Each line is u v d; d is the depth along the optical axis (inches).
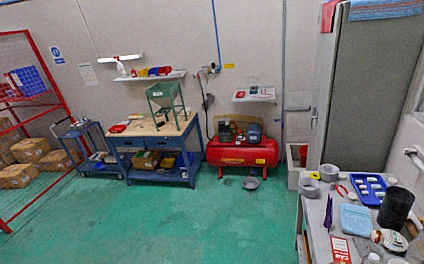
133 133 93.45
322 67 54.42
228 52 89.65
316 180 49.00
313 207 45.52
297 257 68.51
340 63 45.41
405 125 46.59
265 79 92.06
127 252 78.30
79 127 113.19
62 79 115.16
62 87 117.93
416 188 43.34
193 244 77.45
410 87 44.75
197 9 83.90
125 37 95.86
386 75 44.72
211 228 82.24
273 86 92.54
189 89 102.13
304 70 86.88
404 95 45.90
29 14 100.12
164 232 83.59
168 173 105.82
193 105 106.08
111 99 114.95
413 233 37.59
